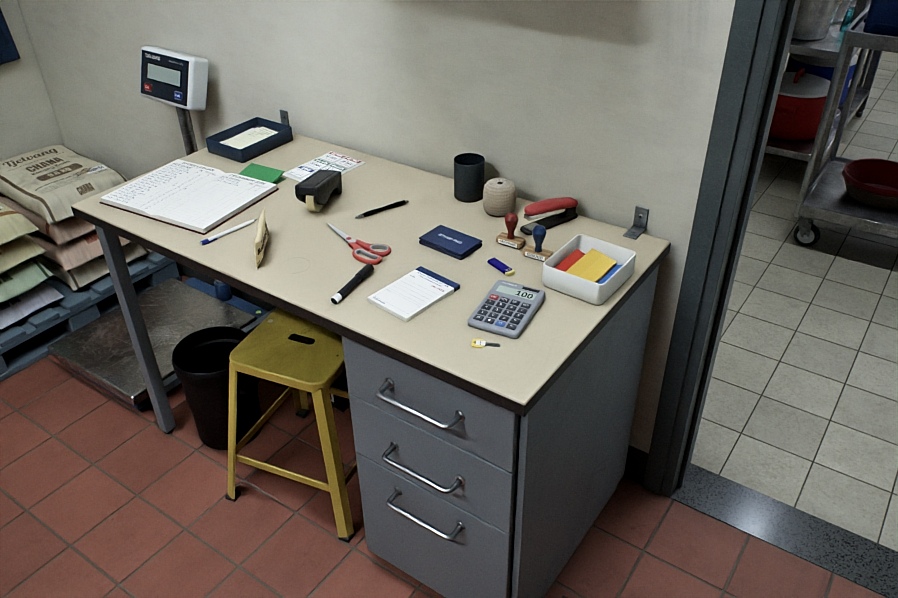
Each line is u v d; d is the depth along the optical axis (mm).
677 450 1914
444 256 1582
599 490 1844
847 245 3070
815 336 2578
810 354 2498
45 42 2736
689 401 1817
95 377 2317
